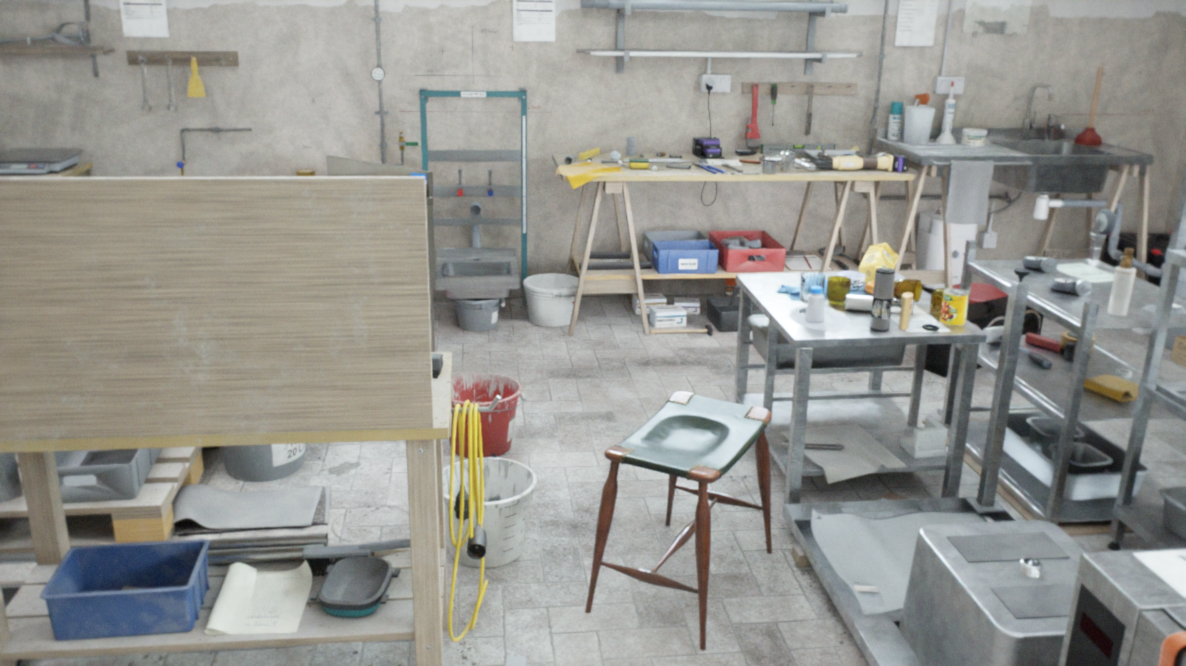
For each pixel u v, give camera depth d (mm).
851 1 5285
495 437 3674
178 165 5053
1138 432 3037
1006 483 3514
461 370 4537
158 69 5019
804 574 3010
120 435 2046
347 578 2452
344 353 2043
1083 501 3387
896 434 3604
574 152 5377
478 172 5355
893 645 2621
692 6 4994
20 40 4832
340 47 5079
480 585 2638
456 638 2477
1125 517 3065
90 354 1986
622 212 5510
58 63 4959
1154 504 3121
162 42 4981
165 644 2239
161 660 2580
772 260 5063
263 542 2594
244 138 5169
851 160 4903
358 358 2049
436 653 2317
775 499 3447
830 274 3833
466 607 2822
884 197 5592
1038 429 3680
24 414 2011
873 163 4920
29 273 1924
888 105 5482
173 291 1965
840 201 4955
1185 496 3016
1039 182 5113
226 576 2461
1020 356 3685
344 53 5090
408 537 3171
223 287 1973
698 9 5009
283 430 2081
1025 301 3037
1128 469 3078
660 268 5003
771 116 5431
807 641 2702
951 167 4890
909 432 3621
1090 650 1772
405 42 5106
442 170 5331
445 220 5262
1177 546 2886
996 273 3614
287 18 5008
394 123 5227
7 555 2992
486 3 5090
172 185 1901
